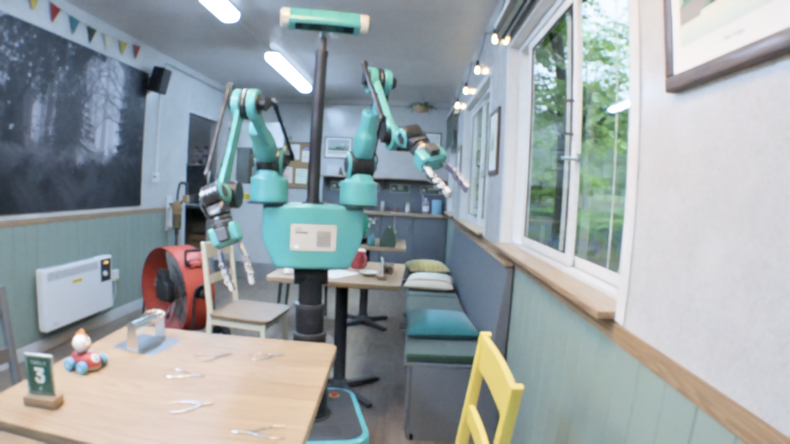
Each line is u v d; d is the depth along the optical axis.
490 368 1.081
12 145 2.427
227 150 1.419
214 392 1.001
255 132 1.606
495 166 2.711
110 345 1.202
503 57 2.649
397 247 3.926
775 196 0.542
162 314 1.307
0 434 1.082
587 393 1.162
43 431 0.718
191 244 6.309
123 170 3.743
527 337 1.833
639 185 0.974
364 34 1.872
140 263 4.119
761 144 0.572
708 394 0.648
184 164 4.948
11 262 2.480
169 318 3.295
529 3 2.014
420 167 1.354
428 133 6.557
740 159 0.623
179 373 1.081
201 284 3.049
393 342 3.766
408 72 4.899
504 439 0.853
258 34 3.720
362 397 2.613
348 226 1.852
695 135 0.751
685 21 0.744
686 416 0.702
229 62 4.640
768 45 0.523
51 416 0.774
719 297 0.661
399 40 3.806
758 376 0.544
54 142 2.827
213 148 1.405
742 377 0.579
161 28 3.481
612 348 1.044
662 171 0.872
